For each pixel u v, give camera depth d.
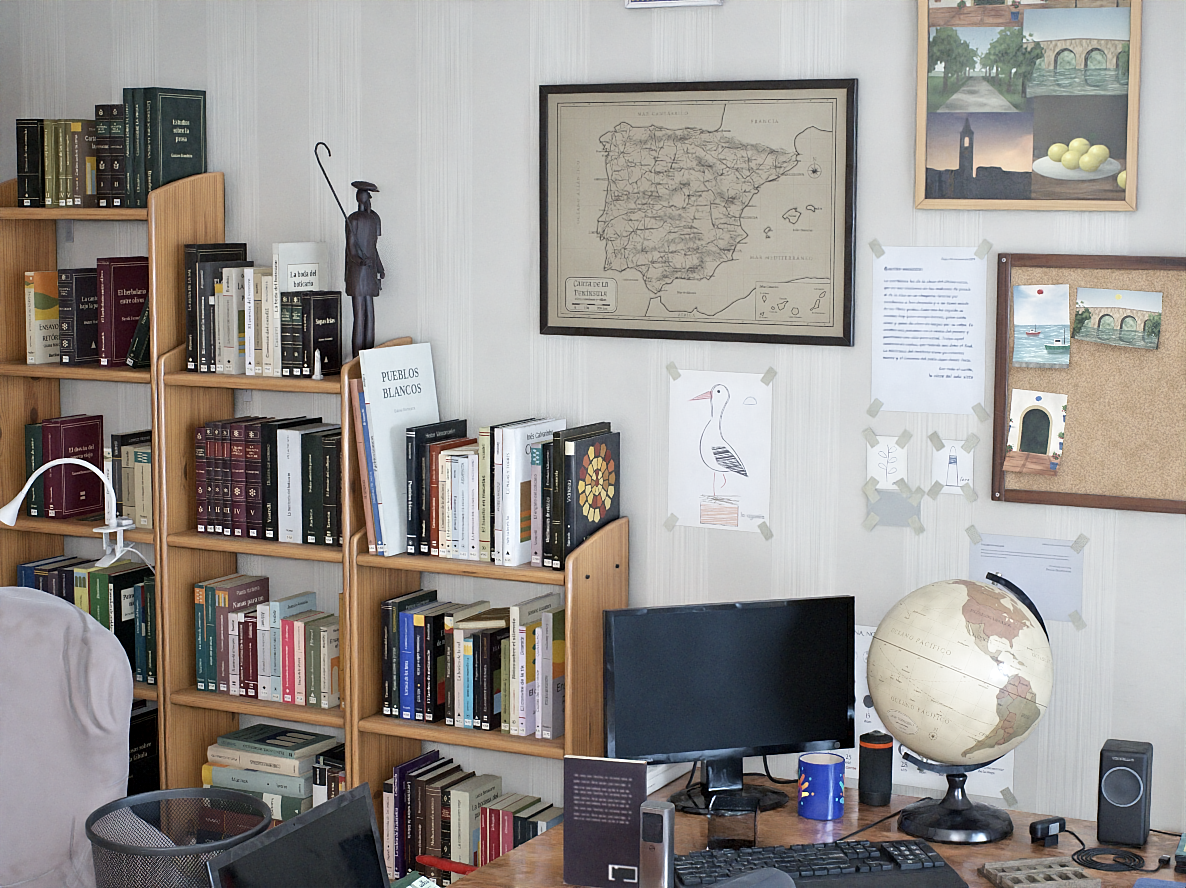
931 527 3.861
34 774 4.048
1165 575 3.671
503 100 4.178
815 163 3.876
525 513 4.036
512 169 4.185
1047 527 3.760
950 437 3.826
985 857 3.436
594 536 4.001
